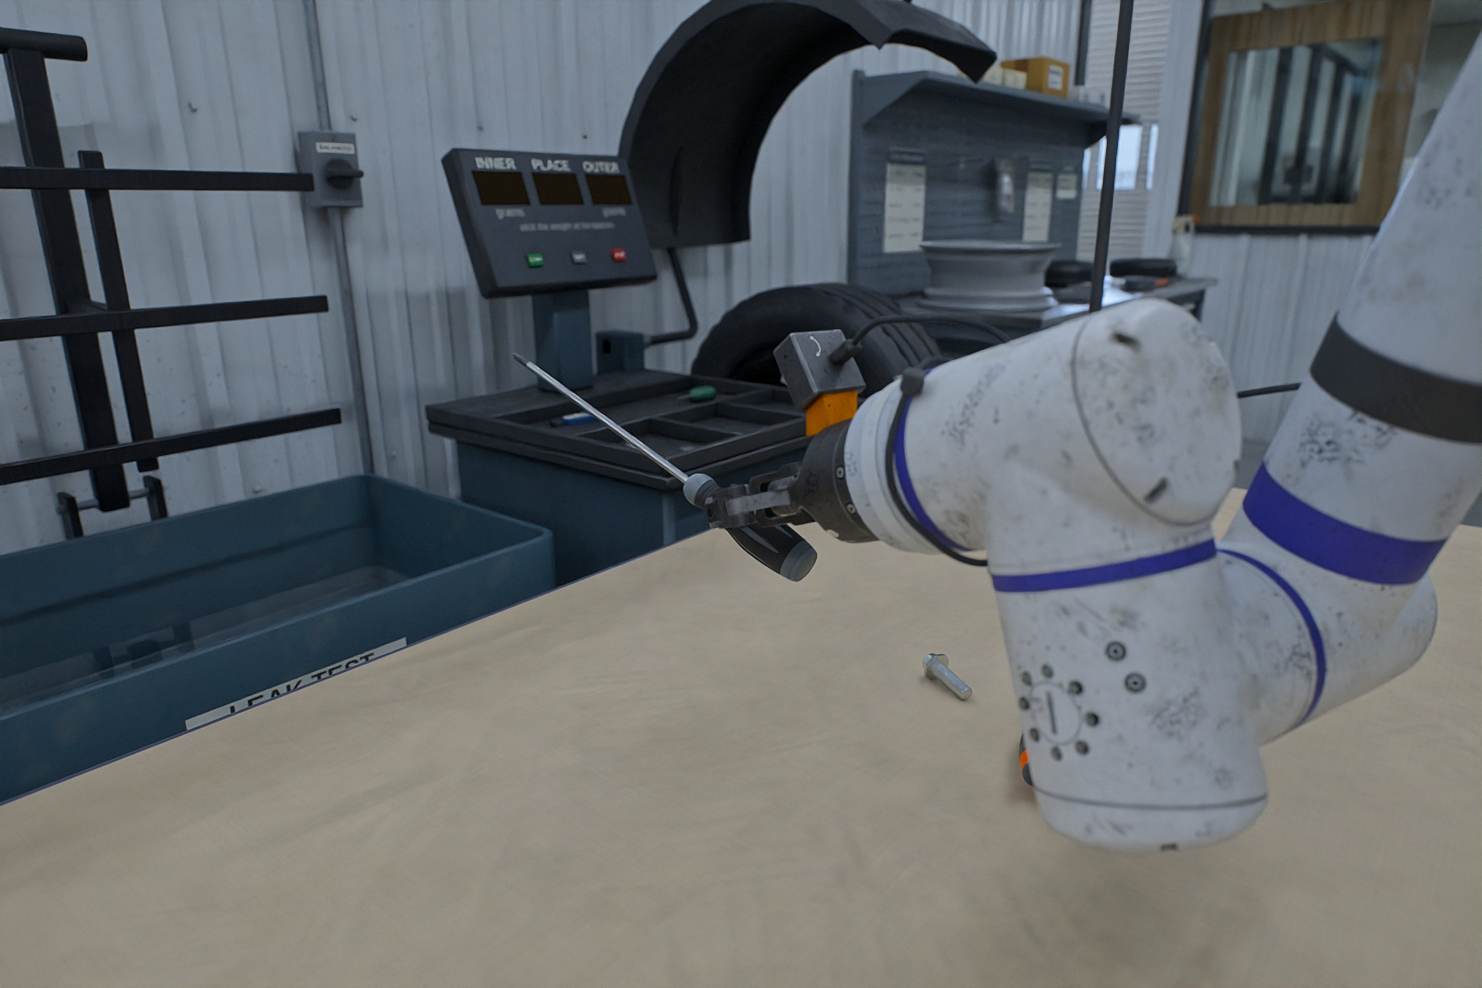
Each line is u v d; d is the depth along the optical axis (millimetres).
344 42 1607
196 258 1473
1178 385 396
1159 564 395
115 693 944
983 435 426
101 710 937
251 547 1540
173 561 1451
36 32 1208
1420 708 759
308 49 1562
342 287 1635
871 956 512
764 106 2208
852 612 946
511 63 1864
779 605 964
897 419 468
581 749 710
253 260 1552
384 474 1791
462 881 571
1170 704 393
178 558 1456
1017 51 3493
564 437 1452
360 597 1138
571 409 1728
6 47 1185
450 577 1229
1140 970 501
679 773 679
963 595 986
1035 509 410
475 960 511
